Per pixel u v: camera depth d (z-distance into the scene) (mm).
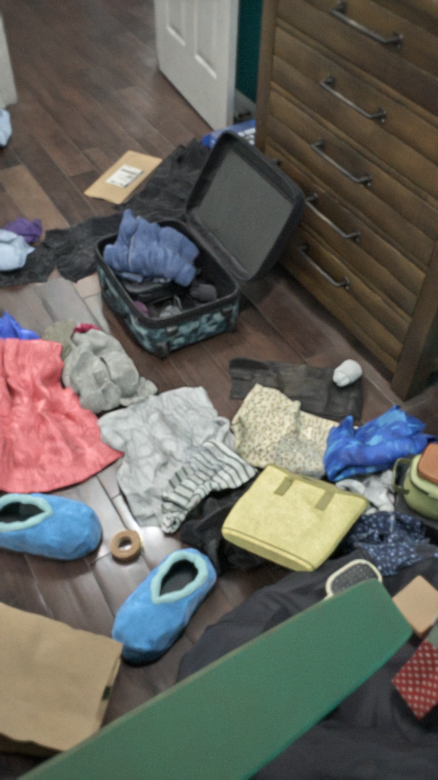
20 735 1322
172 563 1613
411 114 1635
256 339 2260
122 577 1688
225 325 2242
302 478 1689
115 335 2252
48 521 1656
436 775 959
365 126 1788
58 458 1894
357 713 1341
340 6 1698
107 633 1594
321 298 2283
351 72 1761
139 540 1729
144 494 1801
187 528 1715
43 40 3776
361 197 1909
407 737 1276
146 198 2780
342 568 1456
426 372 2037
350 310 2160
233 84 2897
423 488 1594
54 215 2688
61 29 3883
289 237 2122
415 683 1268
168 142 3088
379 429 1890
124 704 1491
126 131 3141
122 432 1964
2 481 1829
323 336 2280
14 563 1703
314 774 1025
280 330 2293
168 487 1775
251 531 1561
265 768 1083
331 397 2076
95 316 2310
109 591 1662
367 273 2013
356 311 2133
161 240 2292
